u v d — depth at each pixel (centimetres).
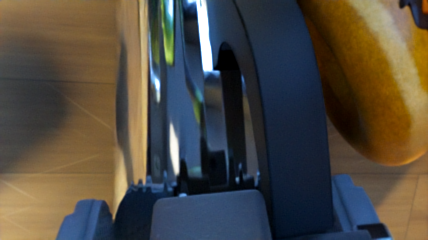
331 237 22.0
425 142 28.0
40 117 31.3
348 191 25.9
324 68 32.2
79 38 30.9
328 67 32.1
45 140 31.7
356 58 25.8
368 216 24.2
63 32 30.6
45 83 31.0
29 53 30.4
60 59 30.9
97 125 32.3
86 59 31.2
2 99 30.6
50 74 30.9
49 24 30.3
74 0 30.3
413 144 27.7
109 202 33.6
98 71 31.6
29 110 31.1
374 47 25.4
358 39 25.7
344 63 26.4
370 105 26.4
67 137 32.0
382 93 25.8
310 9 27.4
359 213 24.4
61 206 32.9
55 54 30.7
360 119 28.1
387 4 25.6
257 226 18.8
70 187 32.7
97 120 32.2
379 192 38.4
